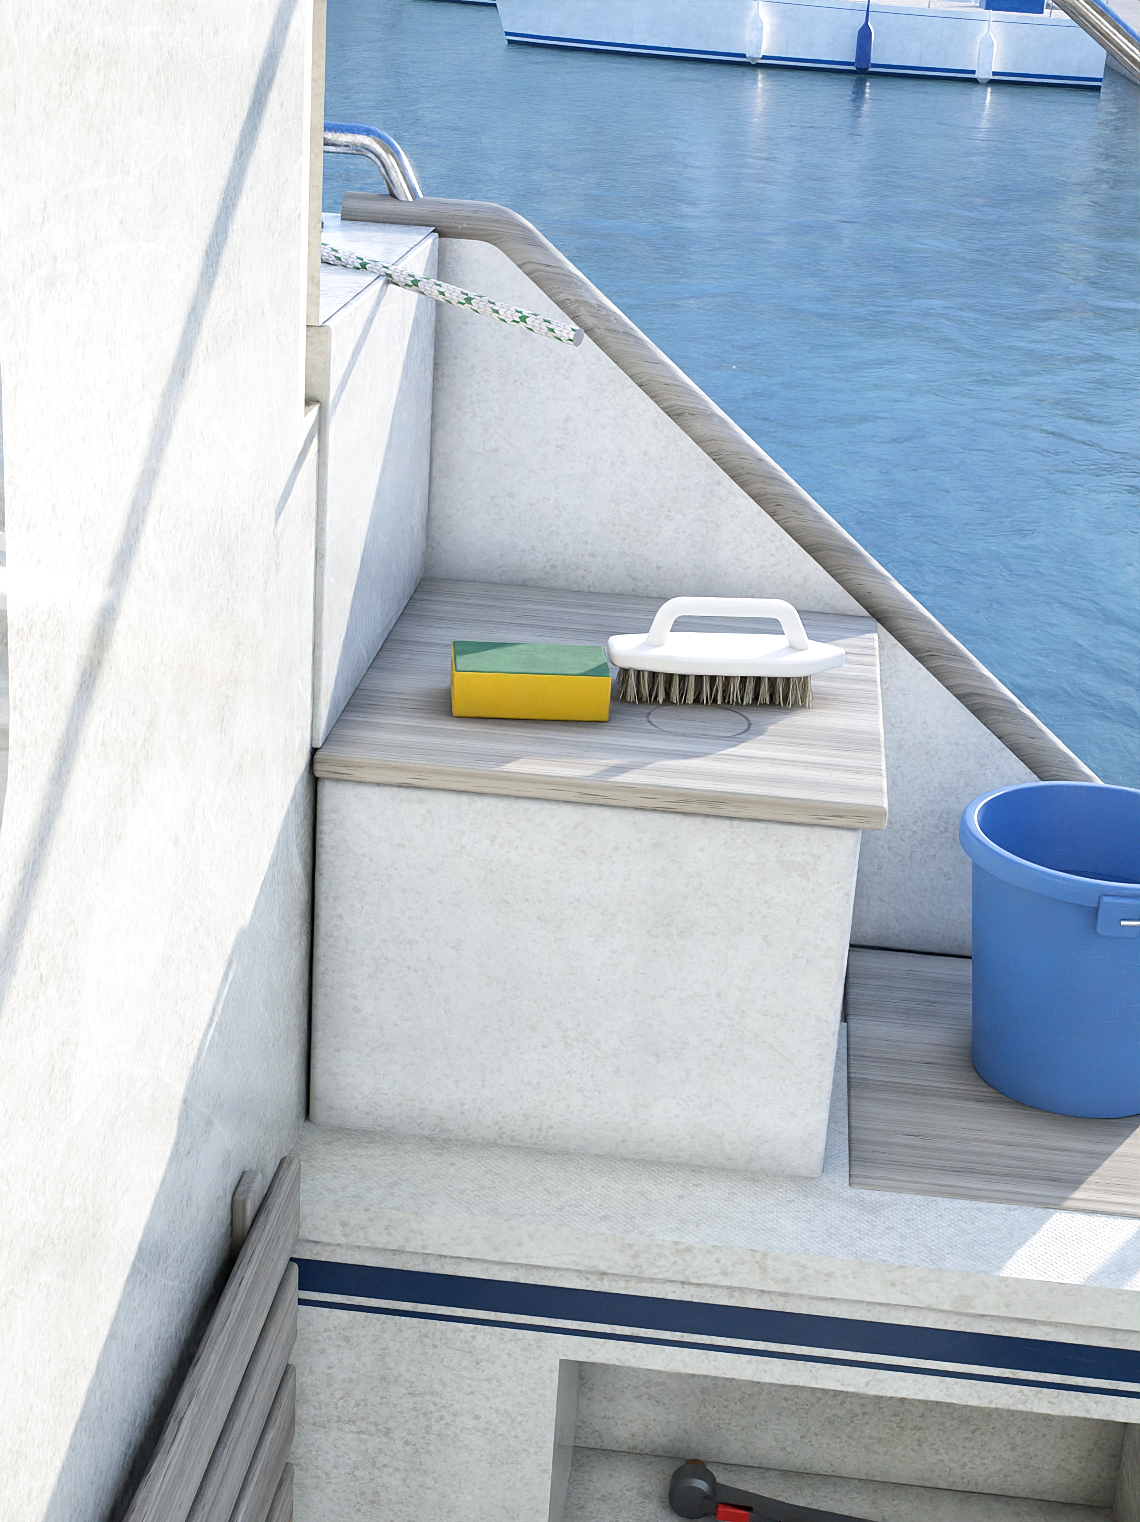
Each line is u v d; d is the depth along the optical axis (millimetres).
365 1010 1650
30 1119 1017
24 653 948
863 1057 1830
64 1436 1120
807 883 1583
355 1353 1641
